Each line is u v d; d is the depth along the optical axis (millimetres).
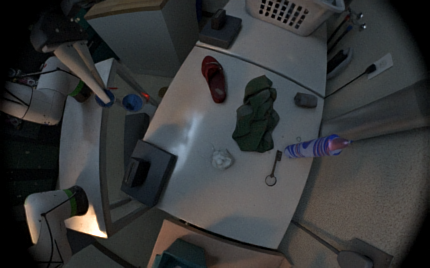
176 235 461
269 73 543
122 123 1440
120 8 616
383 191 220
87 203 465
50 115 332
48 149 1084
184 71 538
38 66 622
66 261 265
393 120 193
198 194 469
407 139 189
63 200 354
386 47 269
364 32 380
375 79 323
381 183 234
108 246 1204
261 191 473
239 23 532
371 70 330
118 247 1212
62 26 106
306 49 575
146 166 427
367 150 316
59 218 310
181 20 941
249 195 470
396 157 211
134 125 1112
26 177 822
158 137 496
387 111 204
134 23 750
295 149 414
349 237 257
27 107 237
